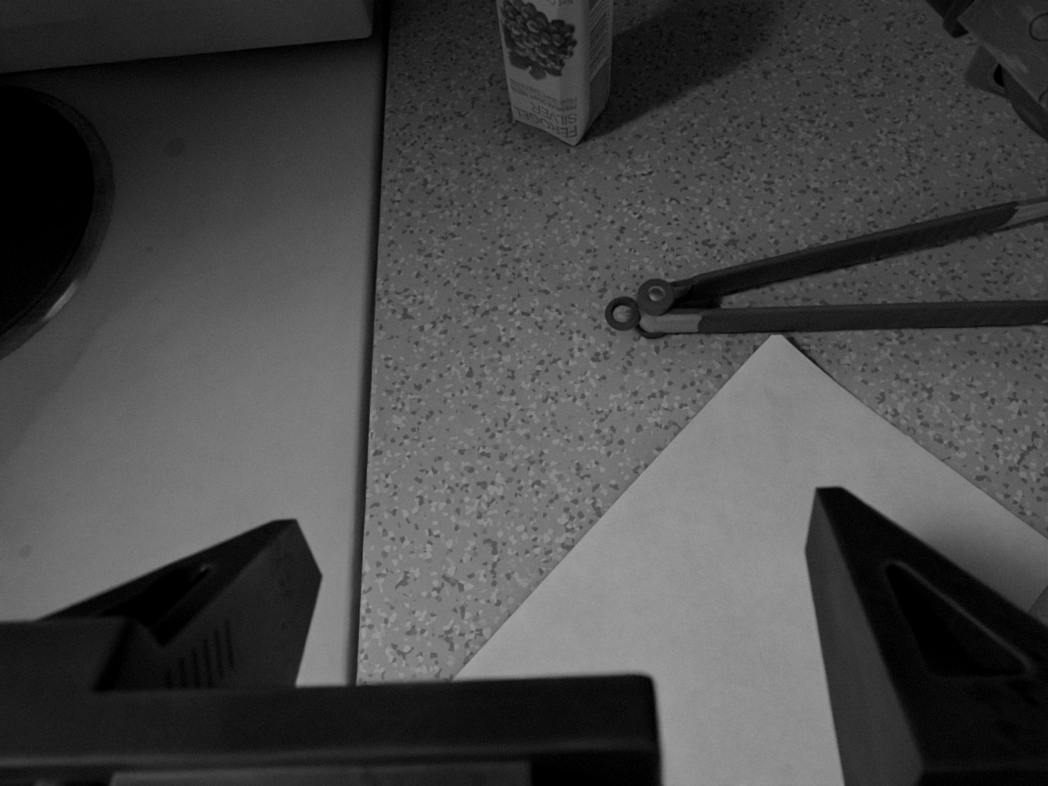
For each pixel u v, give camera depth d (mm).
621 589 305
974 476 310
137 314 382
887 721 97
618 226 368
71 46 418
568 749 68
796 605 297
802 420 323
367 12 408
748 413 326
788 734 280
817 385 327
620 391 337
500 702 72
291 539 127
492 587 310
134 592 105
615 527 313
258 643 113
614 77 402
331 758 70
